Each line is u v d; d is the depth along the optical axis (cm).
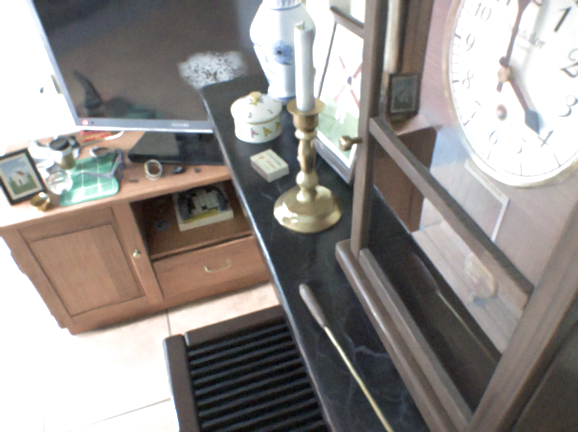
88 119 159.5
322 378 50.2
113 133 174.3
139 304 181.3
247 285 197.9
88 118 159.2
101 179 153.8
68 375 172.6
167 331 184.3
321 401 49.2
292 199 67.7
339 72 72.2
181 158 157.9
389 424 46.3
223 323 97.4
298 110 57.3
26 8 148.5
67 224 148.4
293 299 57.9
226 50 137.0
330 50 73.3
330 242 64.6
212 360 92.1
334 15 70.0
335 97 74.0
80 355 178.4
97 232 154.1
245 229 177.6
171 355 92.5
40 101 167.7
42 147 163.8
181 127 157.1
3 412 163.5
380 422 46.5
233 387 98.1
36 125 172.7
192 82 145.3
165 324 186.7
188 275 179.6
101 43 140.3
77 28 138.0
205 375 100.4
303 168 63.6
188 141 164.1
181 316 189.1
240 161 79.3
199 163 156.0
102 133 170.3
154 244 174.2
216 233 176.8
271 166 75.1
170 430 156.1
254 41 84.2
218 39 135.0
